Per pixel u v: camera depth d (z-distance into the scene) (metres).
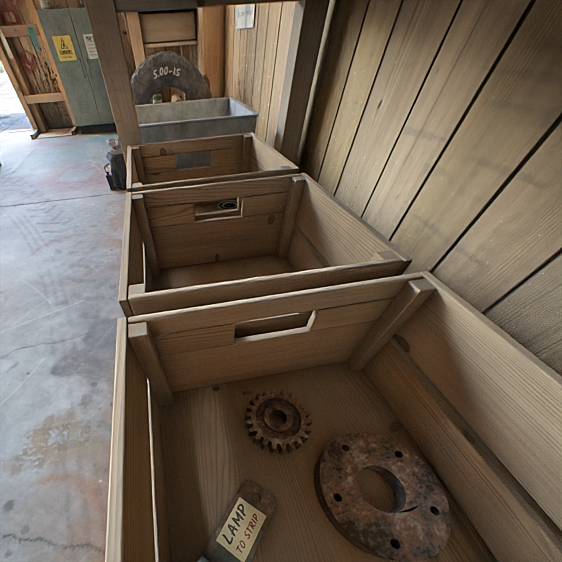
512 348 0.228
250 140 0.736
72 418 0.792
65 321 1.069
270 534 0.298
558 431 0.208
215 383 0.421
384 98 0.519
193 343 0.320
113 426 0.198
